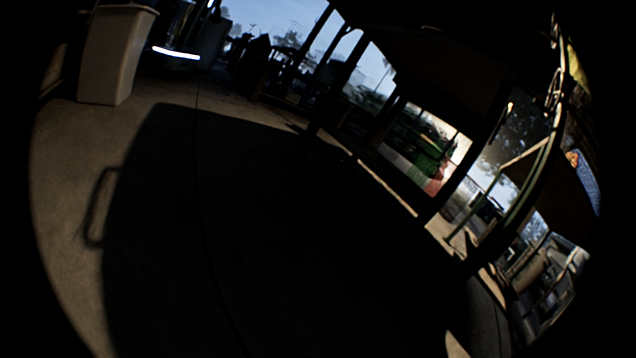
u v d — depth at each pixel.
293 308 0.316
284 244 0.470
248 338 0.214
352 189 1.055
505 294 0.325
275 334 0.245
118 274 0.144
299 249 0.481
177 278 0.234
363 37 0.734
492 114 0.351
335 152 1.567
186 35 0.941
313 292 0.377
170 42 4.061
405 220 1.079
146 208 0.297
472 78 0.460
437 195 0.491
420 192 0.855
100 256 0.130
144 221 0.271
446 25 1.898
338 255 0.534
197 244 0.325
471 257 0.423
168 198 0.365
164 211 0.329
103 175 0.243
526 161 0.433
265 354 0.197
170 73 1.034
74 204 0.122
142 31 0.360
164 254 0.253
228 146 0.743
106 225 0.184
